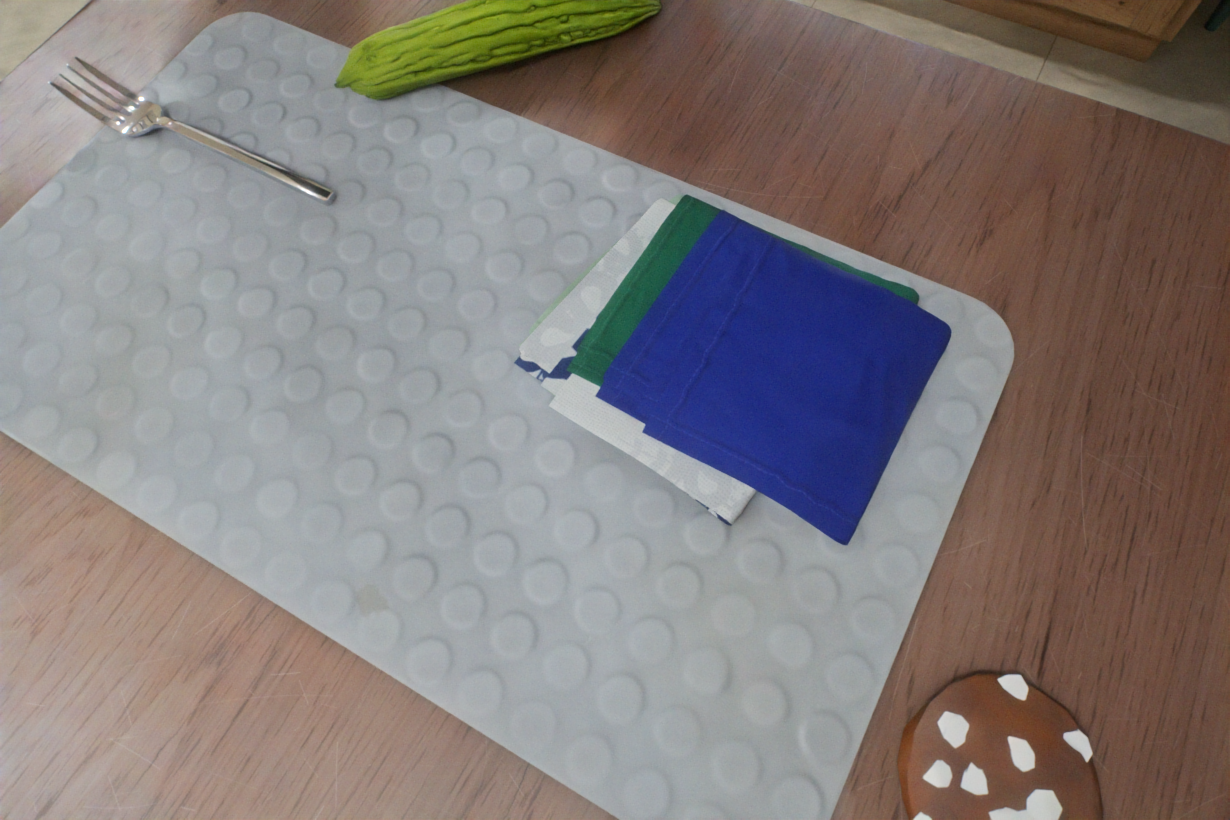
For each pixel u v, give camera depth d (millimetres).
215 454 351
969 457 333
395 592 322
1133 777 284
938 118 411
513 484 338
